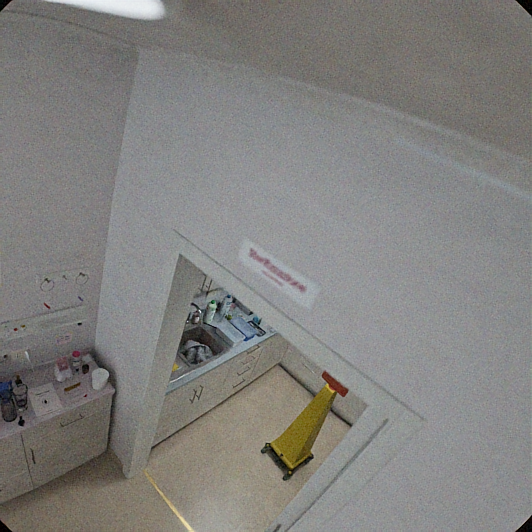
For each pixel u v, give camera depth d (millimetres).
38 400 1729
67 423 1798
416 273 840
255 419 3261
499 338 735
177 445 2721
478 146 649
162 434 2529
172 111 1335
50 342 1909
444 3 195
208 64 1109
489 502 779
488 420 770
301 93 922
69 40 1169
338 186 937
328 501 1125
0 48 987
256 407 3404
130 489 2252
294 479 2793
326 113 906
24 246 1494
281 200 1067
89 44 1227
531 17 146
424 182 793
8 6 765
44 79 1185
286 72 810
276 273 1123
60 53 1174
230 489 2527
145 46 1283
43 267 1632
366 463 1003
